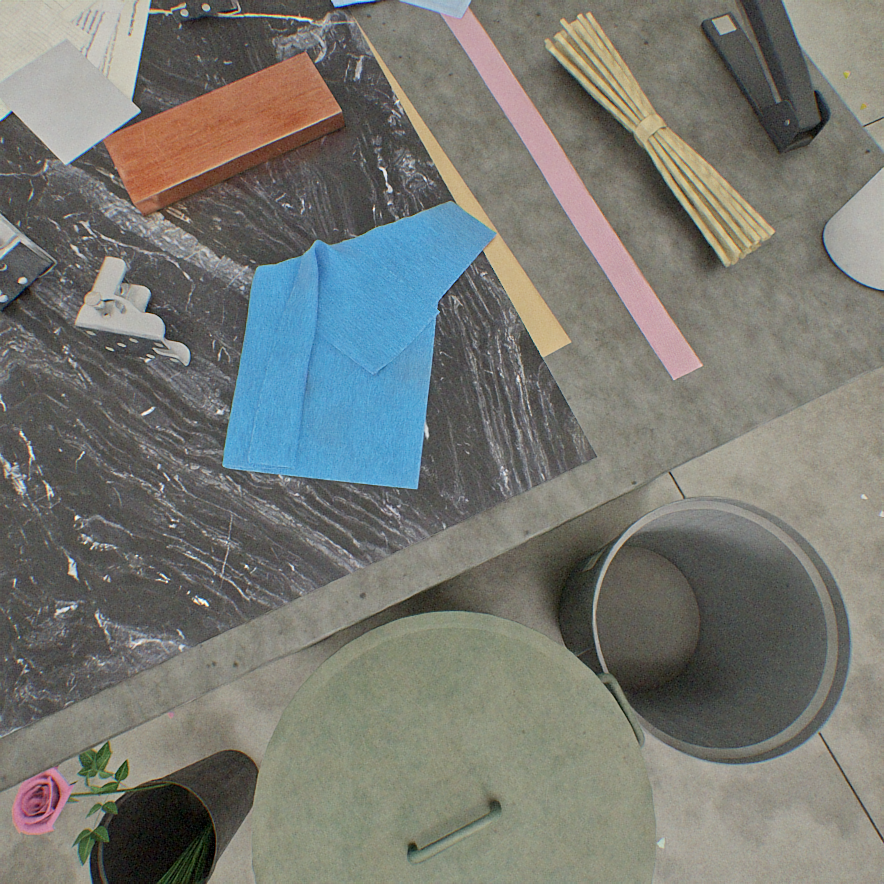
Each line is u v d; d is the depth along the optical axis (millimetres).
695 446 491
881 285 519
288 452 479
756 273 531
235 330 511
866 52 1723
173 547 464
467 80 584
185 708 1268
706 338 515
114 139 537
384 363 499
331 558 463
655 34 600
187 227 537
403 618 777
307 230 537
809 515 1381
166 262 528
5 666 441
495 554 469
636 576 1340
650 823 717
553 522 474
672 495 1391
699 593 1305
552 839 686
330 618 455
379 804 694
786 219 546
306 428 488
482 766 705
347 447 484
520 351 508
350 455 483
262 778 728
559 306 522
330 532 468
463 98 578
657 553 1352
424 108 575
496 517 475
